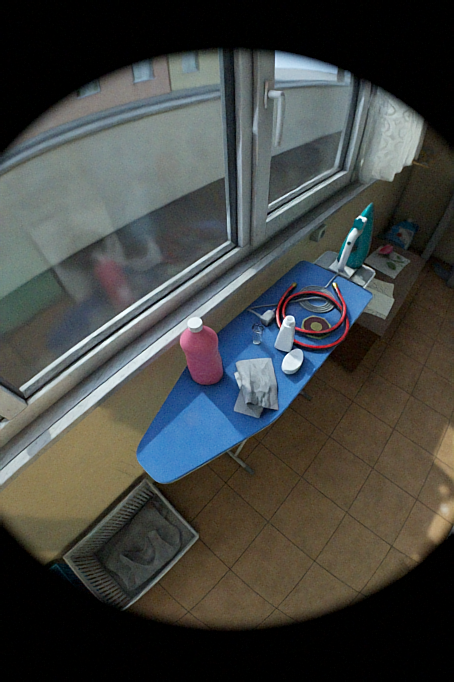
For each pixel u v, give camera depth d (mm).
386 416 1560
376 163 1204
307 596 1038
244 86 524
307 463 1426
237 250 890
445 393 1622
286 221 990
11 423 552
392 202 2209
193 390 771
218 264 849
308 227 1057
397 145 1206
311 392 1683
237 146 642
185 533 1236
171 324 769
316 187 1060
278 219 937
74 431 672
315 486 1351
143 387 816
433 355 1805
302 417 1587
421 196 2234
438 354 1807
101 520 1073
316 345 851
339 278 1041
